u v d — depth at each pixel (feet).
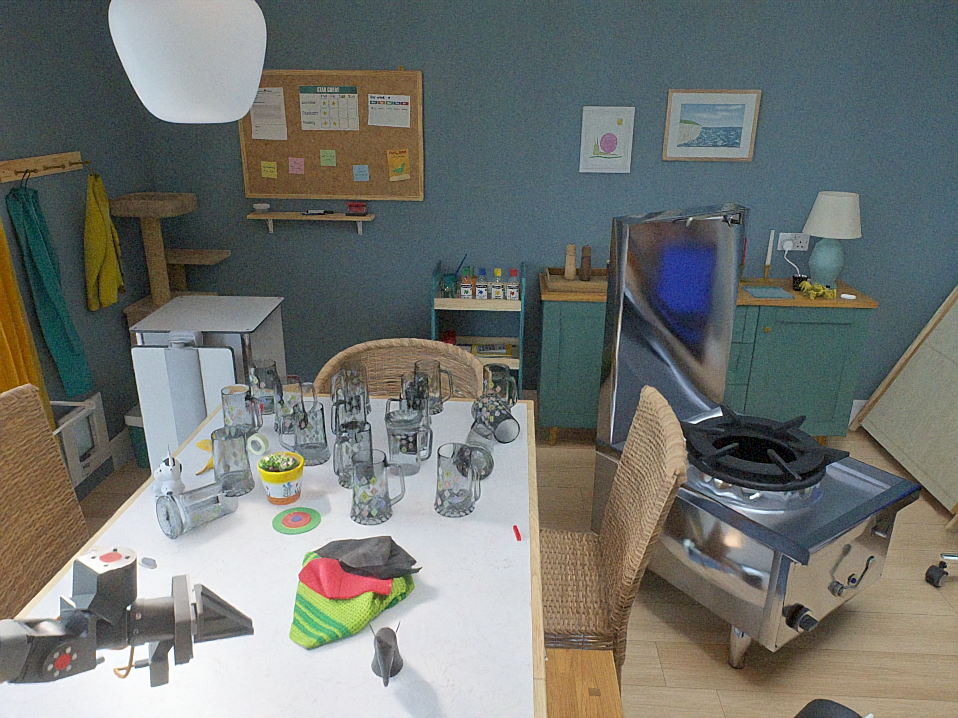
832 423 11.309
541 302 11.820
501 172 11.657
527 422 7.084
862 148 11.221
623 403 7.979
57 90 9.445
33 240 8.813
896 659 7.485
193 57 4.085
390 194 11.840
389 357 9.139
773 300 10.645
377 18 10.972
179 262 11.605
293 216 11.733
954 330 11.241
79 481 10.091
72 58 9.742
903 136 11.127
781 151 11.304
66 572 4.831
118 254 10.188
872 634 7.829
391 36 11.049
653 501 5.256
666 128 11.219
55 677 2.796
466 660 4.106
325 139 11.596
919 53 10.719
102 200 9.829
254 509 5.564
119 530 5.284
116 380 11.050
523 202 11.802
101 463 10.624
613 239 7.419
